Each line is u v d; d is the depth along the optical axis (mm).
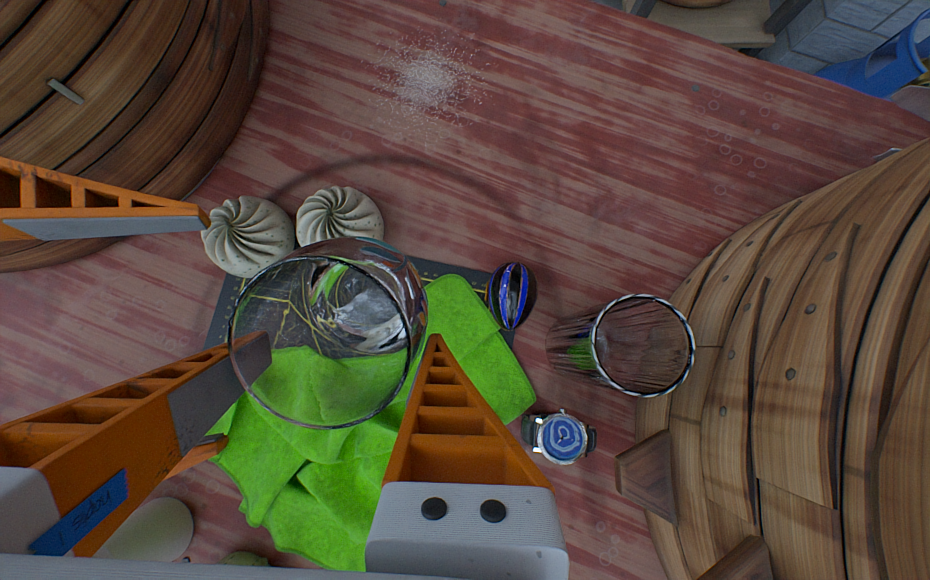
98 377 395
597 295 402
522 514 66
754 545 214
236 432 378
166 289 409
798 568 190
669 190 419
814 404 188
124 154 334
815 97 434
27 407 392
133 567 56
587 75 442
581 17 453
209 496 376
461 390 109
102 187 132
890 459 152
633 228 413
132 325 403
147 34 298
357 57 449
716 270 344
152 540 324
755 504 220
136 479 99
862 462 165
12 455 93
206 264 412
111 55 282
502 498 69
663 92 437
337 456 349
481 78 443
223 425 363
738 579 208
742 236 358
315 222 364
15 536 73
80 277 412
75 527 84
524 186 422
